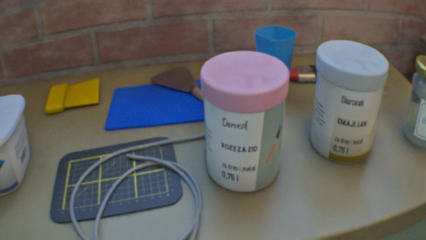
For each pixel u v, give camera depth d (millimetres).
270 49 527
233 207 383
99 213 371
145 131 517
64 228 359
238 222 364
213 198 396
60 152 480
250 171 385
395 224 350
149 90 616
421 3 702
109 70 719
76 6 646
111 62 711
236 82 359
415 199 356
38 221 366
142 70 700
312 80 617
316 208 371
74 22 661
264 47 536
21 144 429
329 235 339
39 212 378
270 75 369
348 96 386
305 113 536
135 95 603
